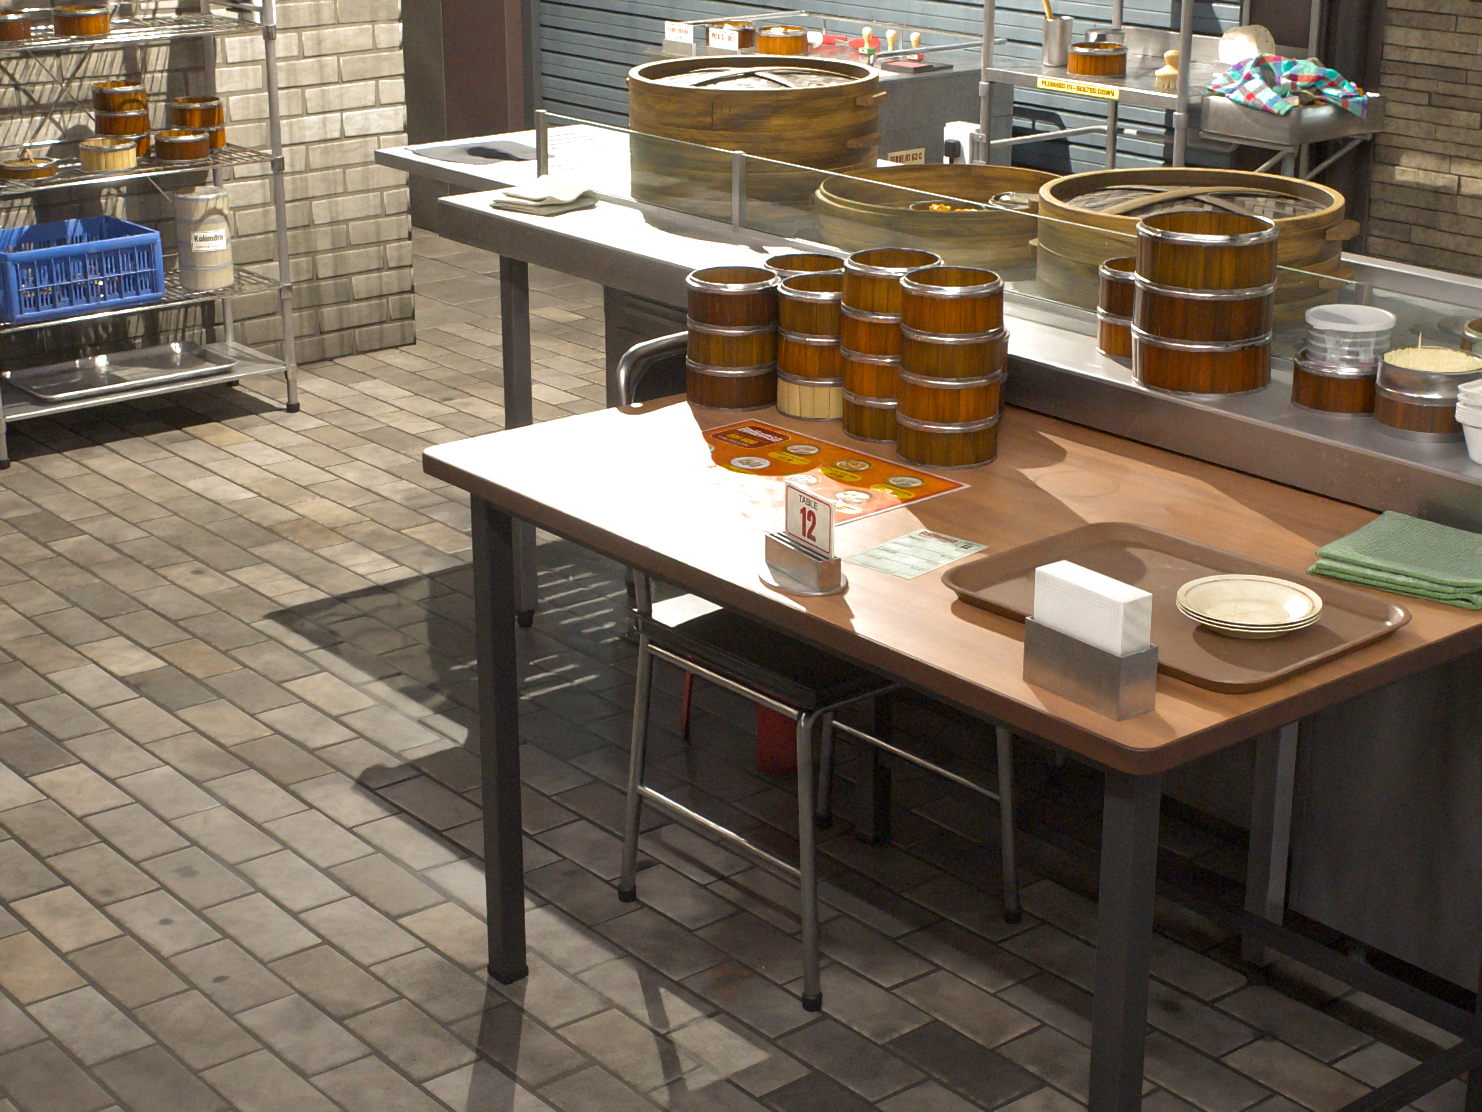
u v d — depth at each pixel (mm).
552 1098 3096
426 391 6344
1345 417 3003
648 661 3453
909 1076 3146
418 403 6234
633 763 3518
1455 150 5063
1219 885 3659
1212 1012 3301
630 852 3573
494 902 3342
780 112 4146
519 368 4518
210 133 6022
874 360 3141
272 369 6089
